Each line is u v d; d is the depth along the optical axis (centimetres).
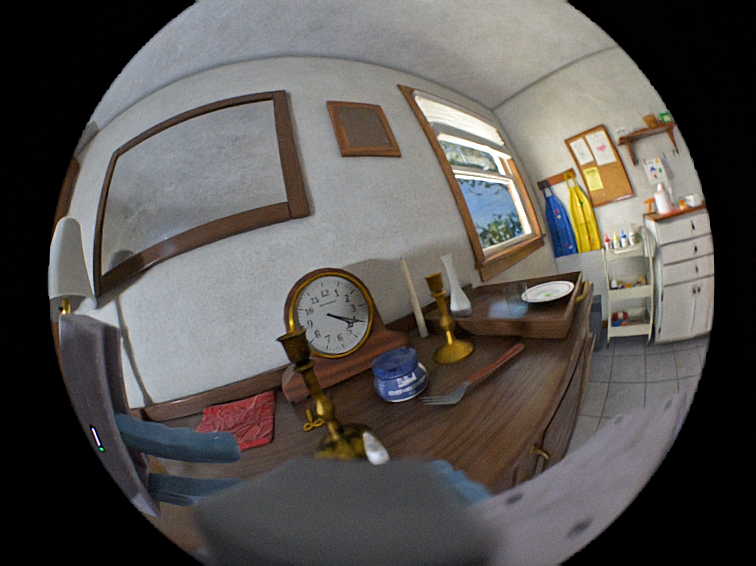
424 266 71.3
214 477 12.2
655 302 48.4
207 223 39.7
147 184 28.9
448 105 92.6
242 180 45.6
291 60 54.9
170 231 34.7
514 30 36.0
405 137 76.6
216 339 40.3
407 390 27.4
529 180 142.6
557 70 58.8
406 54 72.4
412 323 62.2
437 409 23.3
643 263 63.7
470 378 25.2
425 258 72.0
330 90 62.8
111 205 19.7
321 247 56.1
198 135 37.5
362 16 39.3
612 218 84.1
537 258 121.9
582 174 95.1
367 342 42.7
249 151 46.5
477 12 30.4
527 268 110.7
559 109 83.9
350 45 59.4
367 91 71.6
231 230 42.8
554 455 26.0
